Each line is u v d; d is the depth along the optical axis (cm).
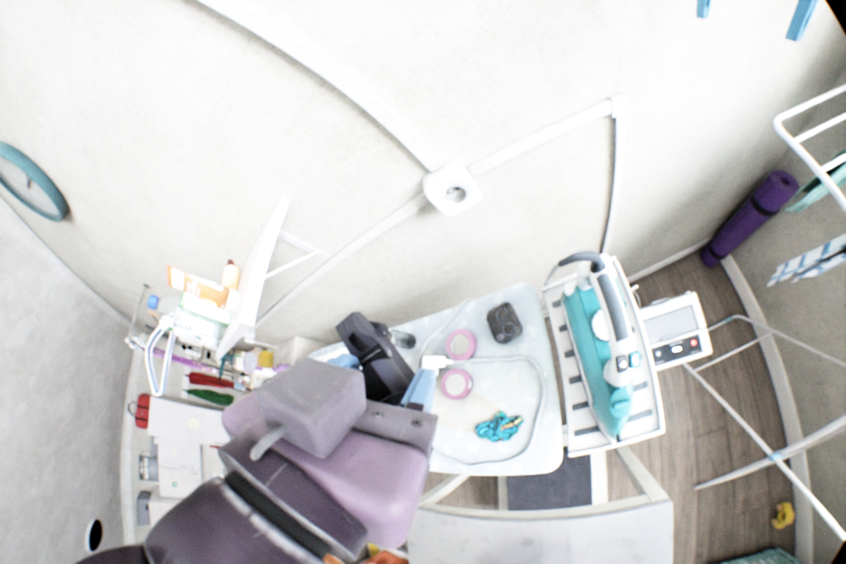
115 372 91.3
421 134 25.8
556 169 28.3
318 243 46.8
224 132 20.0
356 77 17.7
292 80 16.5
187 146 19.2
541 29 9.3
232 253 46.2
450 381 41.0
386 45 14.1
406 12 10.4
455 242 48.6
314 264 54.0
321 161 28.8
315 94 19.0
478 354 40.8
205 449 175.2
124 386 108.8
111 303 72.5
